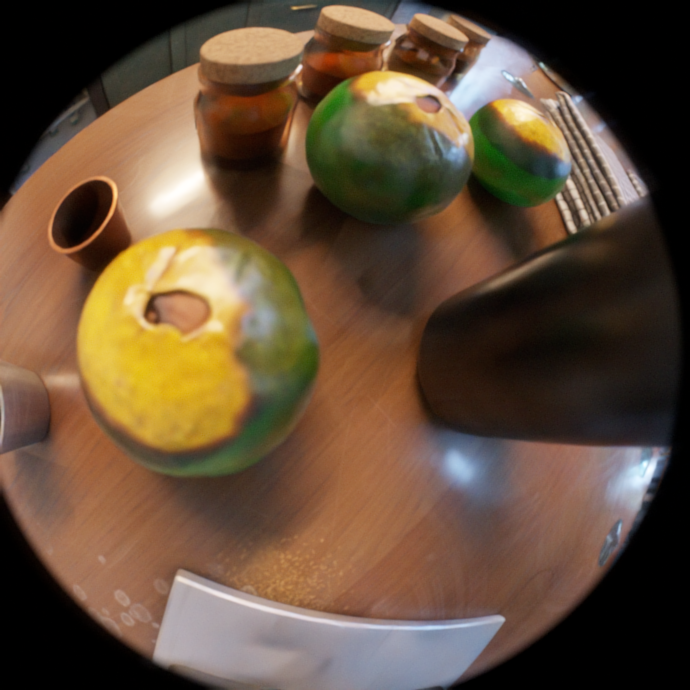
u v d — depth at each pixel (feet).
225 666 0.325
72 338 0.395
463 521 0.499
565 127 0.562
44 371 0.373
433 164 0.332
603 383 0.182
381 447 0.484
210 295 0.221
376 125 0.310
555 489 0.563
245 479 0.433
